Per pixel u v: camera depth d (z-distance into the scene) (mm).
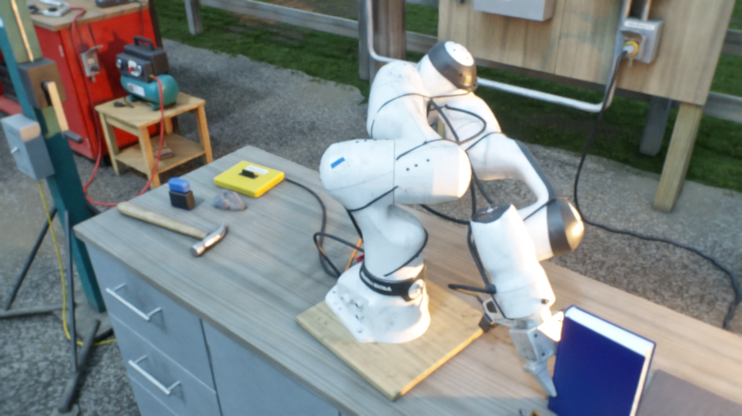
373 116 1105
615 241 3002
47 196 3478
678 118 2978
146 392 1789
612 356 893
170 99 3371
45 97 2020
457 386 1086
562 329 945
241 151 1907
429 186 992
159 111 3389
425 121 1087
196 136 4136
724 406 1034
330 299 1257
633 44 2778
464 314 1224
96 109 3464
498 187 3475
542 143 3956
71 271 2282
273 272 1378
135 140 3849
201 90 4880
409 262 1078
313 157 3838
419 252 1079
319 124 4270
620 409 920
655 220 3156
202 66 5387
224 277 1365
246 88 4901
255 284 1342
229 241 1486
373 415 1035
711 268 2806
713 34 2712
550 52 3228
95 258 1576
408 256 1076
